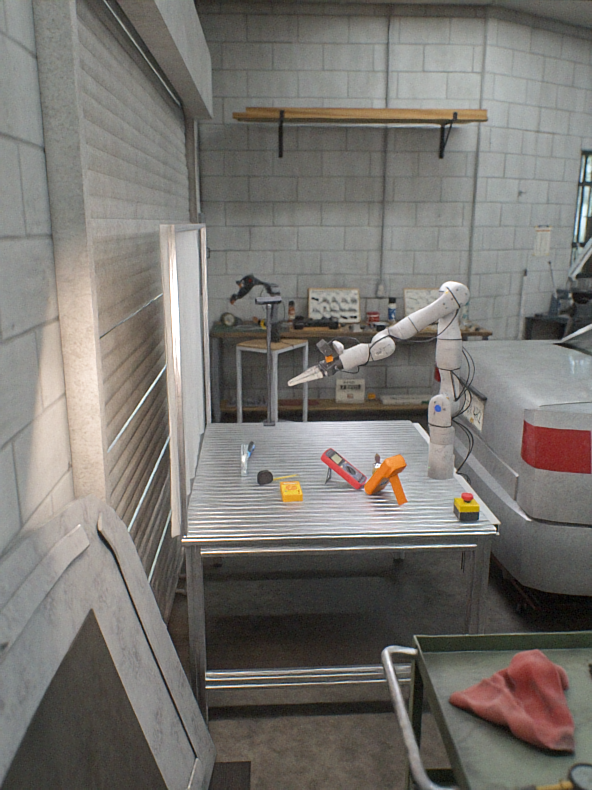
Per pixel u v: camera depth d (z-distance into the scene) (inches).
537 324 251.37
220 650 107.86
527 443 102.46
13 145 54.94
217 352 206.36
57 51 60.75
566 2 204.38
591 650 56.64
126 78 97.21
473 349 148.53
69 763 51.93
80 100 63.11
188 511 89.26
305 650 107.91
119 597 69.54
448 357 95.93
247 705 95.60
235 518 87.18
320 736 89.86
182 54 107.10
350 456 110.37
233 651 107.62
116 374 84.95
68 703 53.94
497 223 228.44
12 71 54.91
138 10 83.17
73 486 71.32
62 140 62.67
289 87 210.72
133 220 99.16
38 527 56.85
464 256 226.43
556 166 238.18
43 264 62.20
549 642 56.53
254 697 97.21
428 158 217.92
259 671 89.43
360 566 134.29
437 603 121.30
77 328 67.17
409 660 105.50
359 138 215.43
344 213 221.15
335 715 93.70
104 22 84.85
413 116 201.26
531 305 247.18
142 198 107.63
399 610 119.09
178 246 88.09
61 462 67.18
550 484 99.86
